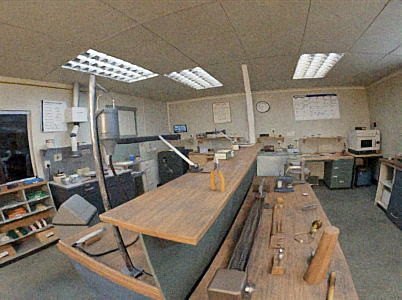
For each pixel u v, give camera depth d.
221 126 4.259
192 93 3.908
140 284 0.385
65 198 1.717
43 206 1.592
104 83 2.495
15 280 0.761
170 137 1.023
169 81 2.824
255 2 0.887
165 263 0.398
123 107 3.269
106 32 1.132
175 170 4.069
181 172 4.018
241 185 1.390
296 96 3.559
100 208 2.048
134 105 3.634
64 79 1.983
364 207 2.004
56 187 1.775
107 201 0.453
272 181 1.892
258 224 0.803
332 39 1.292
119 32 1.169
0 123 1.409
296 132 3.660
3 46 0.809
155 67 2.116
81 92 2.454
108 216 0.382
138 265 0.521
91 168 2.594
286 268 0.568
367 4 0.641
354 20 0.885
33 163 1.804
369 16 0.768
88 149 2.568
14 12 0.530
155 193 0.562
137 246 0.654
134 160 3.337
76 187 1.782
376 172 2.749
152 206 0.452
